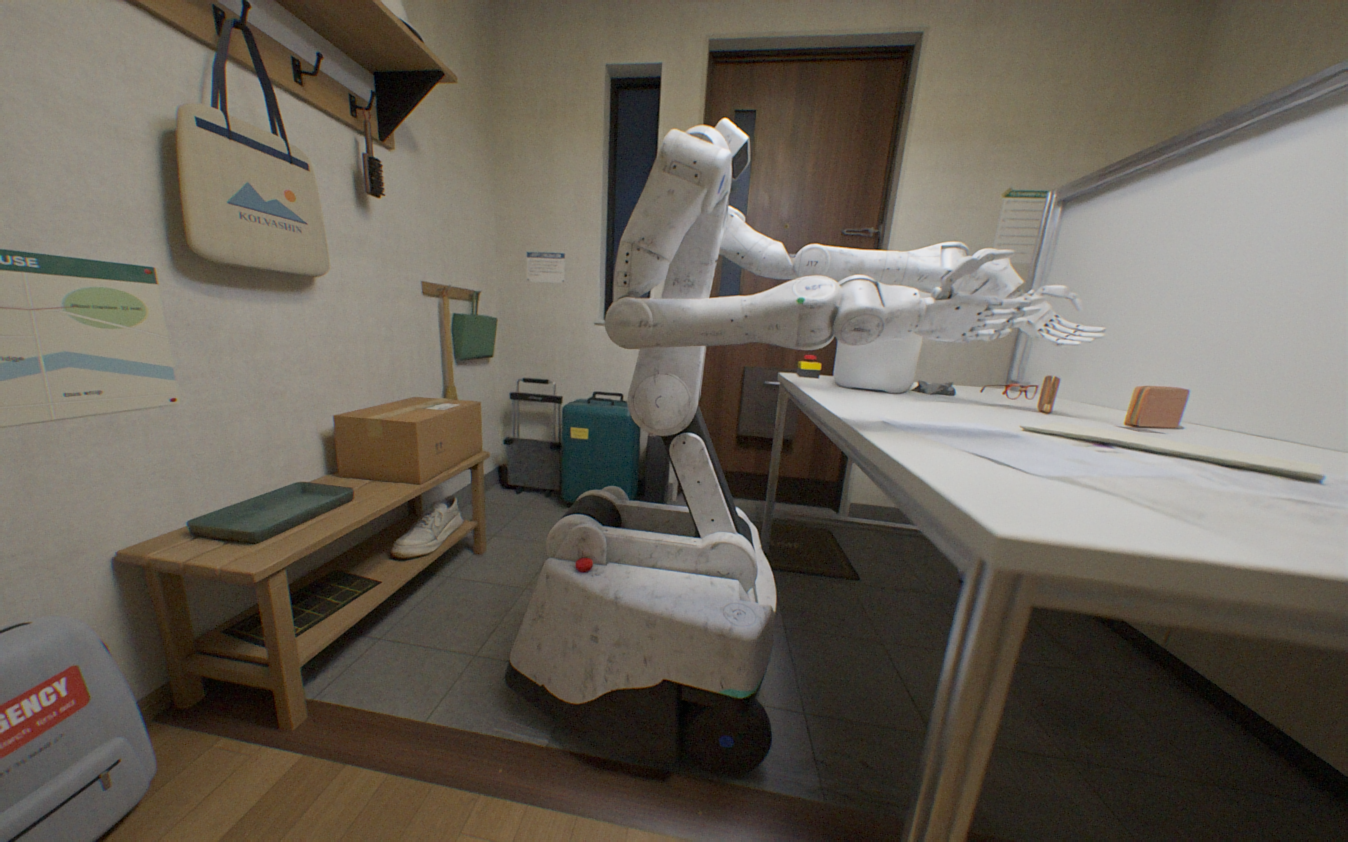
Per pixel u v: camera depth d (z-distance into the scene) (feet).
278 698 2.826
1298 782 2.945
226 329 3.170
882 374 3.560
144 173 2.654
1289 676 2.996
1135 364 3.355
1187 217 3.067
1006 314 1.949
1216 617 0.952
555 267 6.719
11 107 2.146
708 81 6.075
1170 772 2.962
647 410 2.837
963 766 1.158
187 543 2.769
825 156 6.177
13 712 1.913
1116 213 3.646
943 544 1.247
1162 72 5.135
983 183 5.640
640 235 2.064
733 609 2.626
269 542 2.842
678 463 2.996
